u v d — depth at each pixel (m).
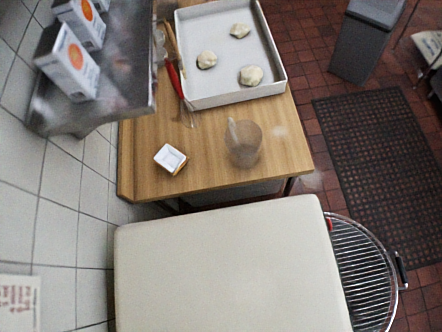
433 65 1.802
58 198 0.612
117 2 0.710
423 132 1.921
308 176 1.903
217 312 0.591
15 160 0.492
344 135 1.991
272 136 1.046
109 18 0.681
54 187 0.604
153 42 0.623
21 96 0.530
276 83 1.049
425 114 1.982
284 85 1.077
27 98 0.550
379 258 0.974
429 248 1.593
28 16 0.565
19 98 0.523
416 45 2.054
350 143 1.958
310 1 2.663
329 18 2.526
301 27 2.517
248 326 0.572
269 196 1.879
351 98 2.113
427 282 1.518
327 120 2.059
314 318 0.561
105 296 0.726
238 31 1.251
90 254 0.700
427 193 1.735
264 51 1.221
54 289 0.532
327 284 0.586
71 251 0.621
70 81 0.496
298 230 0.643
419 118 1.974
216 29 1.322
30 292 0.452
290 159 0.998
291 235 0.640
